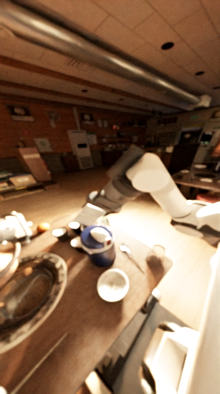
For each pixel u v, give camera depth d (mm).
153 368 311
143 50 1564
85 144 4577
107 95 3089
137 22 1187
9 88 2514
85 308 432
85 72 2002
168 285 1014
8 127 3301
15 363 329
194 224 319
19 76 2075
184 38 1397
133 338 647
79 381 301
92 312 422
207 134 4936
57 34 1122
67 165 4523
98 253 453
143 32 1300
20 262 609
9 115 3205
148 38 1380
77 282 513
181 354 330
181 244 1400
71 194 2822
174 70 2051
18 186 2708
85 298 460
